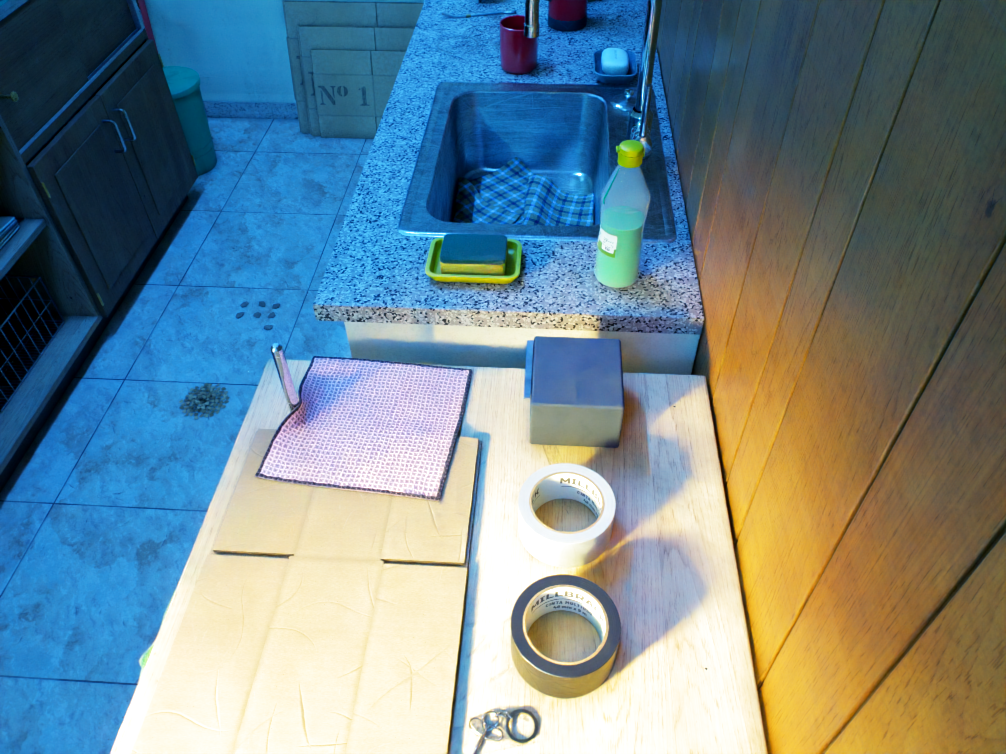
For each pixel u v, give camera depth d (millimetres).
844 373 565
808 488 631
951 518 410
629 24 1790
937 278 435
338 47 3024
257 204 2862
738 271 893
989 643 372
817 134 643
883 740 479
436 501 882
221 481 913
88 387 2206
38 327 2239
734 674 746
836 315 585
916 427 453
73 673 1620
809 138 663
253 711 717
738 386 871
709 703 727
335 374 1034
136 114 2394
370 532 853
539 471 860
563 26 1757
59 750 1512
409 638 766
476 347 1132
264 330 2371
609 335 1099
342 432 952
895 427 480
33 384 2076
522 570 827
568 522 869
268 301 2468
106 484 1964
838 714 551
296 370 1043
